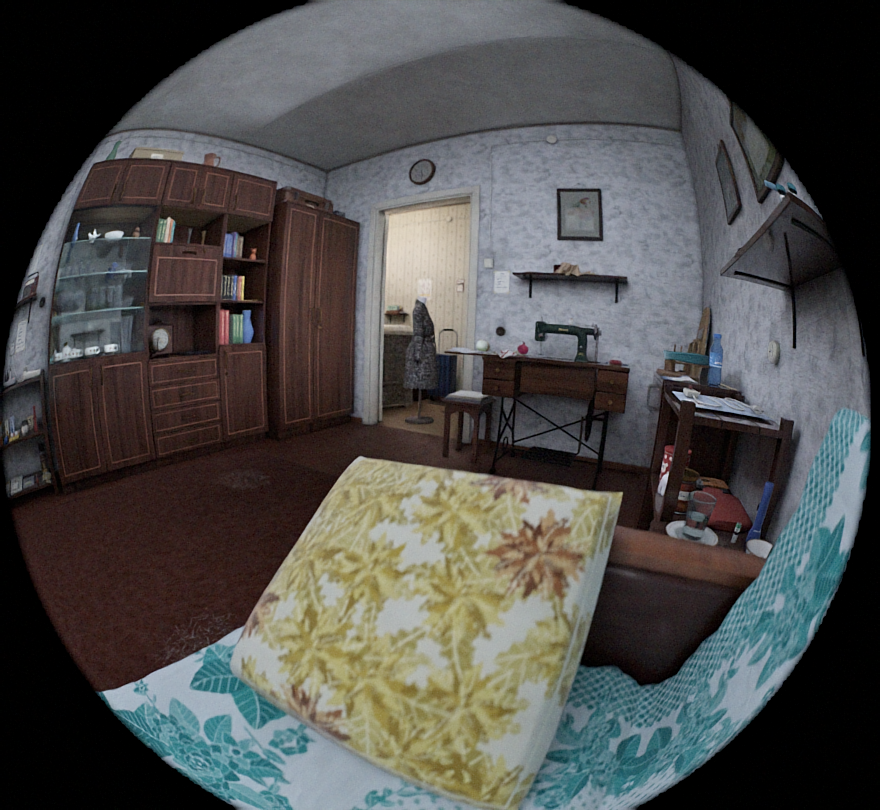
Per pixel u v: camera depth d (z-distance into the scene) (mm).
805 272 447
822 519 195
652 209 2074
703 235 1836
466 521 401
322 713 285
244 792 175
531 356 2367
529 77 1653
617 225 2235
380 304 3508
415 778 232
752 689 160
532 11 845
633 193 2113
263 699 343
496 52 1405
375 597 361
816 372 506
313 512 1765
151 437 2000
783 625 182
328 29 1068
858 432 152
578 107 1922
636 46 862
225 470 2194
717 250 1508
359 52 1407
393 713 269
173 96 1192
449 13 992
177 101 1308
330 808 196
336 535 433
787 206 251
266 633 364
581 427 2387
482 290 2837
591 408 2128
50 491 1368
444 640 310
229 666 381
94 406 1589
